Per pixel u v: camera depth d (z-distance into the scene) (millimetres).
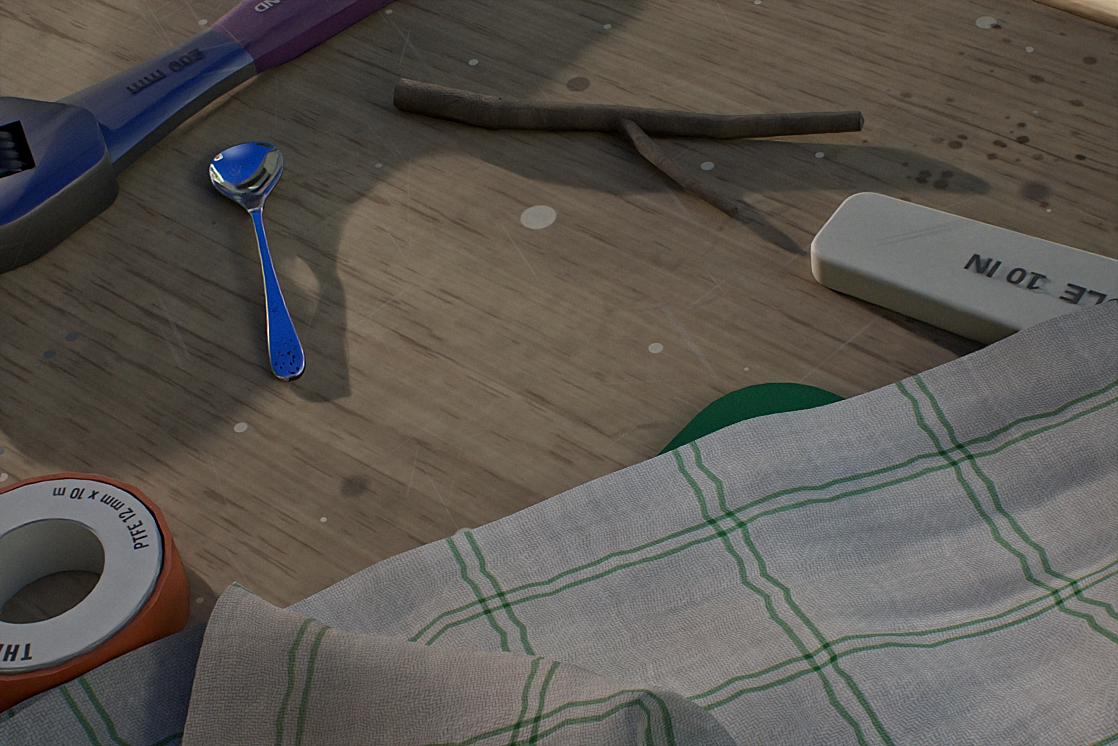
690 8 571
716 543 436
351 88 565
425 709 396
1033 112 526
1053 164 512
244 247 526
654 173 527
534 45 568
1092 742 364
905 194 511
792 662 401
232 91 570
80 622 431
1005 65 540
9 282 528
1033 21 550
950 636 403
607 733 372
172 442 484
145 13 599
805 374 475
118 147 543
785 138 530
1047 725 373
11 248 525
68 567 461
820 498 439
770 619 414
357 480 469
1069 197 504
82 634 429
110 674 426
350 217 529
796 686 396
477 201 528
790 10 565
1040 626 401
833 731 387
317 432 481
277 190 540
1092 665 381
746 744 389
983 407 452
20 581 458
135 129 546
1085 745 364
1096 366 452
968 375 459
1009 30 549
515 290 505
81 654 426
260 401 489
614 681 385
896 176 516
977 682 389
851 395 469
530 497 460
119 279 524
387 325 502
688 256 506
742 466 449
